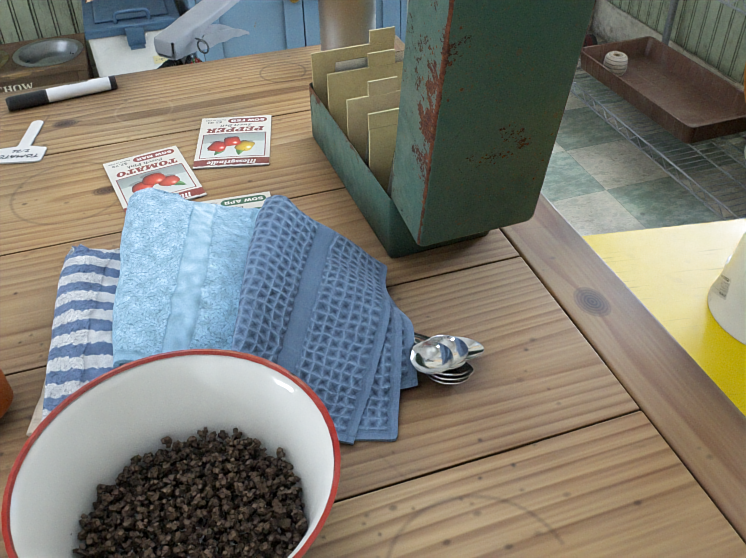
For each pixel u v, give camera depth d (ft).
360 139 2.463
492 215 2.013
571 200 6.848
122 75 3.295
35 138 2.877
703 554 1.531
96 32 6.568
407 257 2.291
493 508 1.622
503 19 1.540
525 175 1.938
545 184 7.054
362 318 1.882
